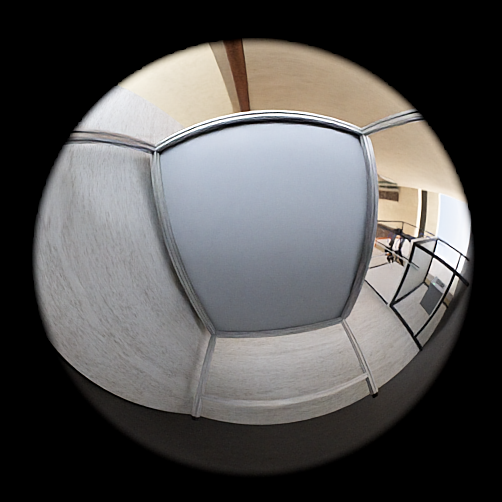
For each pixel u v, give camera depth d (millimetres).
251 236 615
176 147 404
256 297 784
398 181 1816
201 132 375
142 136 294
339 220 557
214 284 749
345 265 671
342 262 662
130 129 186
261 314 856
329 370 660
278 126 368
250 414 433
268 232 604
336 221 560
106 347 162
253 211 563
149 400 187
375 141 691
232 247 643
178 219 579
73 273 106
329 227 577
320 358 794
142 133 281
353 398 327
